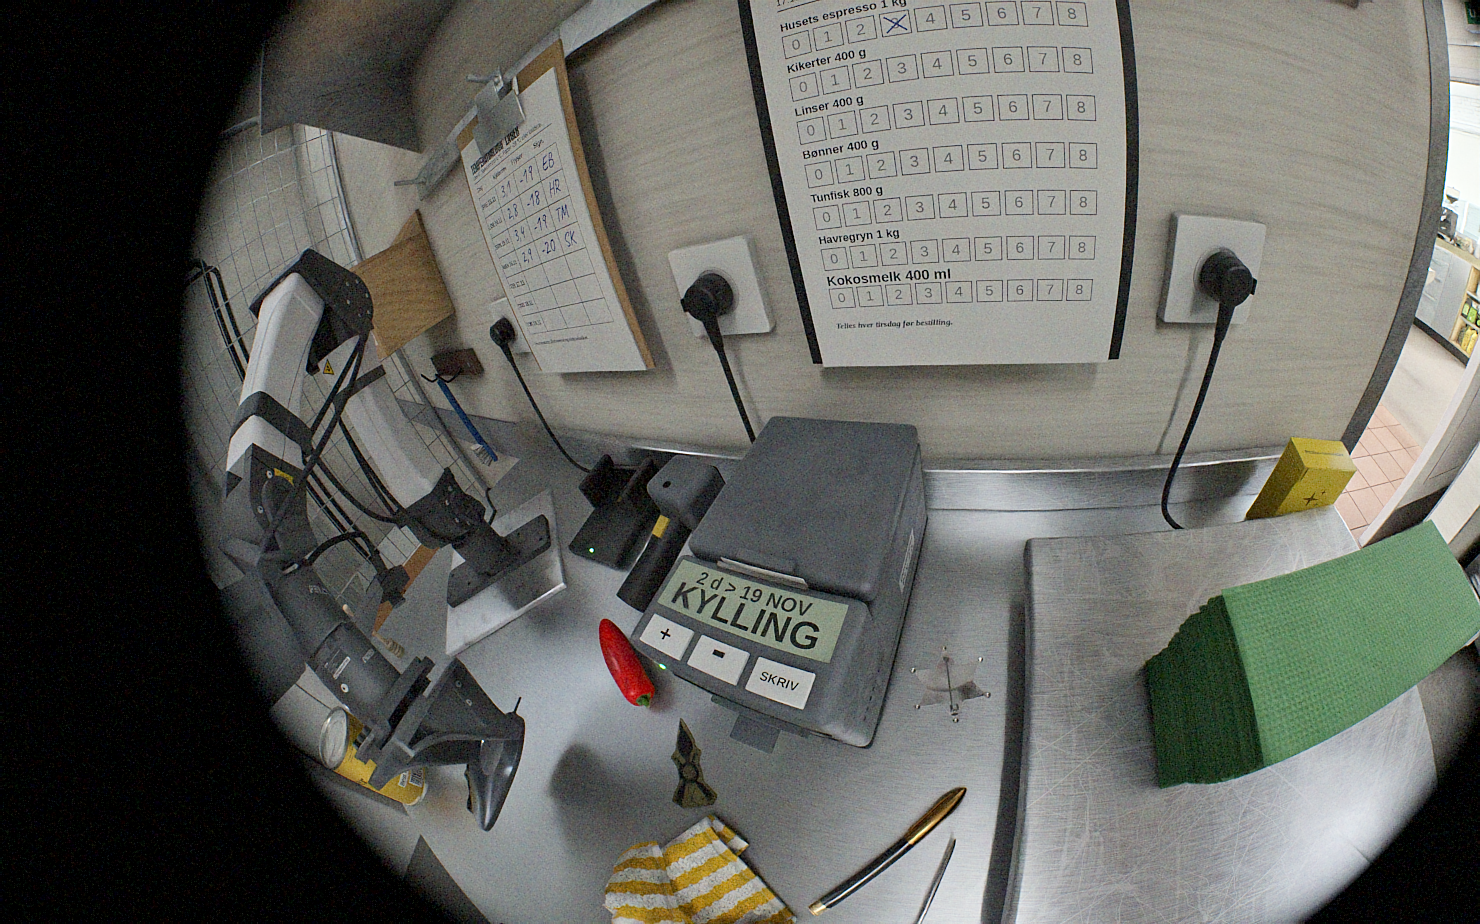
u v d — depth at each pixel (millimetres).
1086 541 256
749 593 200
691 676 160
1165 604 196
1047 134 186
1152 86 178
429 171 290
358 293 177
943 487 378
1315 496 210
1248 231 197
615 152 271
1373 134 117
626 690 220
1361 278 181
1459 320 1020
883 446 294
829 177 225
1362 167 137
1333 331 215
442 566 333
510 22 194
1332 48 101
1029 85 173
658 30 208
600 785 157
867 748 199
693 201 287
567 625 292
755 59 190
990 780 172
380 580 125
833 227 242
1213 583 194
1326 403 250
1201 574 204
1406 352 1422
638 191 289
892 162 213
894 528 243
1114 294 227
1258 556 195
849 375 351
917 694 240
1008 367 315
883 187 223
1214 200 204
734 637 176
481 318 439
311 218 511
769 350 354
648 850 106
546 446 546
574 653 265
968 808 157
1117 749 129
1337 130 134
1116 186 191
